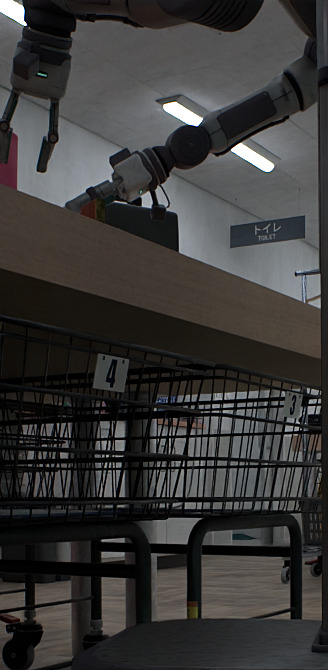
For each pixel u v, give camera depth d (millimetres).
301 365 1968
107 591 4499
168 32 4675
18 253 1124
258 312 1650
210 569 5770
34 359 1859
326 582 1144
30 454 5080
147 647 1158
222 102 5555
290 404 1807
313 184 7080
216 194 7319
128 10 1071
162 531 5706
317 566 5221
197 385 2332
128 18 1089
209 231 7257
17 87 1247
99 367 1296
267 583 4871
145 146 6274
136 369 1627
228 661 1060
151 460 1660
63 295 1256
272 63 5033
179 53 4909
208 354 1807
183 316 1441
